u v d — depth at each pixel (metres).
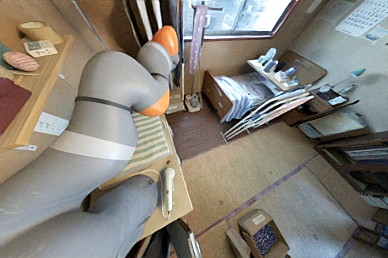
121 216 0.223
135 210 0.297
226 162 1.338
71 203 0.173
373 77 1.149
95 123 0.158
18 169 0.281
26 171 0.122
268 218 0.904
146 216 0.376
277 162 1.416
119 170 0.193
